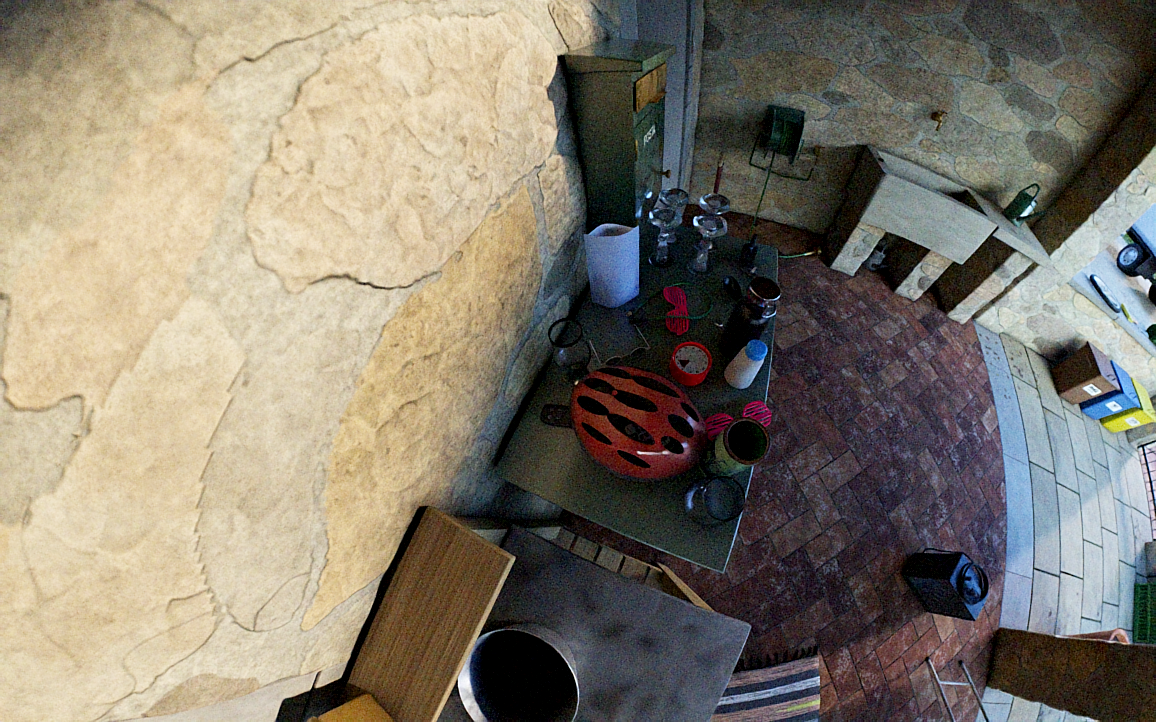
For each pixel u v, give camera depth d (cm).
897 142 98.2
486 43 21.0
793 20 76.6
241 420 16.3
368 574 33.2
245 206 12.2
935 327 133.3
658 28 87.7
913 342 134.0
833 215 167.7
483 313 41.1
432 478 41.7
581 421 47.5
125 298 7.3
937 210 89.8
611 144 43.0
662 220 60.3
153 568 9.6
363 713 24.1
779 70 106.0
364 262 22.3
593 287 65.5
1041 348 91.0
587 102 37.3
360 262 21.9
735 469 37.6
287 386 19.5
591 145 44.5
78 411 5.6
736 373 50.9
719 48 111.0
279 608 20.7
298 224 15.9
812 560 105.1
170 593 10.6
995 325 112.6
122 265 6.6
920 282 132.1
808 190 163.7
